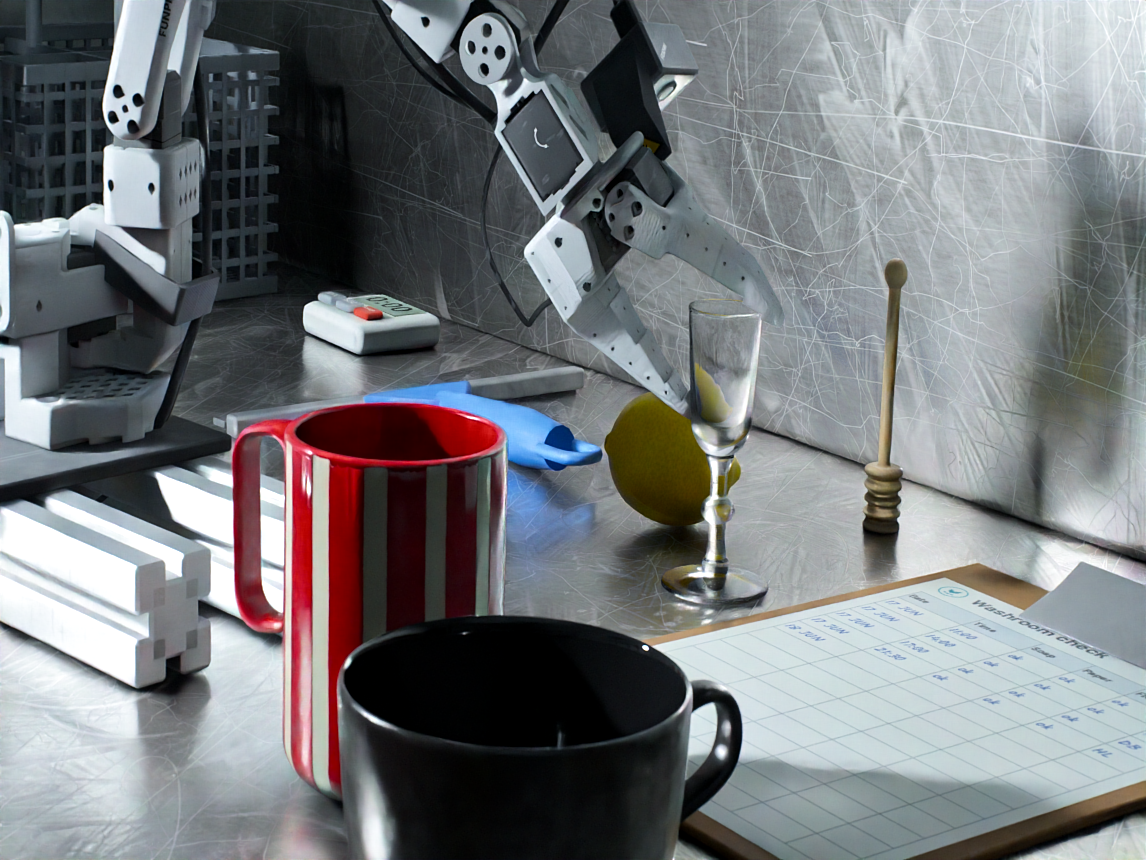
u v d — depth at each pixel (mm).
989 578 1139
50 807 853
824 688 988
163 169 1099
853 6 1312
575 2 1501
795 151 1357
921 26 1274
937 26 1265
